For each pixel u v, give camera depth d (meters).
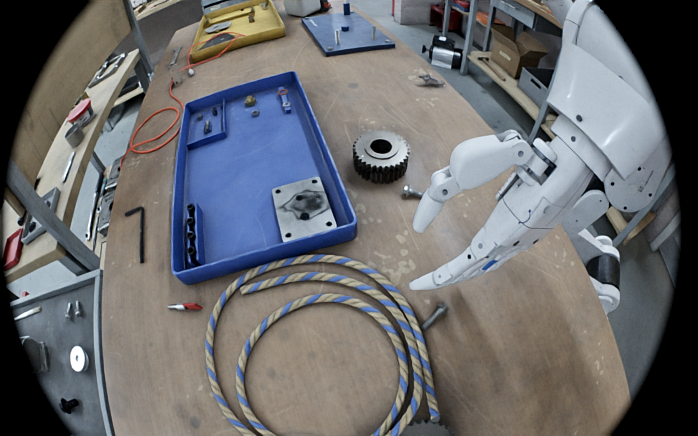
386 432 0.230
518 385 0.238
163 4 1.402
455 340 0.272
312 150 0.408
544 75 1.667
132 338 0.279
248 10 0.829
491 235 0.191
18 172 0.241
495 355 0.259
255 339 0.277
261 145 0.420
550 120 1.536
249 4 0.845
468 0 2.286
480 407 0.233
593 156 0.138
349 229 0.315
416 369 0.250
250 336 0.277
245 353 0.268
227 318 0.294
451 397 0.242
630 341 0.950
